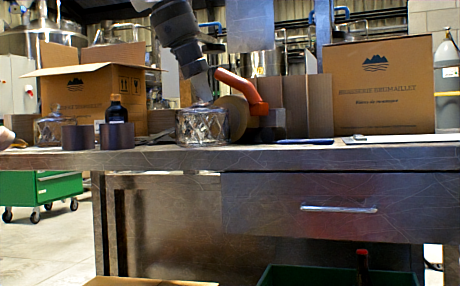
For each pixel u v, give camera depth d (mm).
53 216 4151
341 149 737
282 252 1589
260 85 1106
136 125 1399
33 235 3450
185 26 868
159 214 1754
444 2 4049
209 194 1677
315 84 1084
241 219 818
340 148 738
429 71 1045
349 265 1511
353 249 1504
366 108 1112
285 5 10756
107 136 942
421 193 711
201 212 1692
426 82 1049
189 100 1657
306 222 777
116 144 941
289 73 10822
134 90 1395
